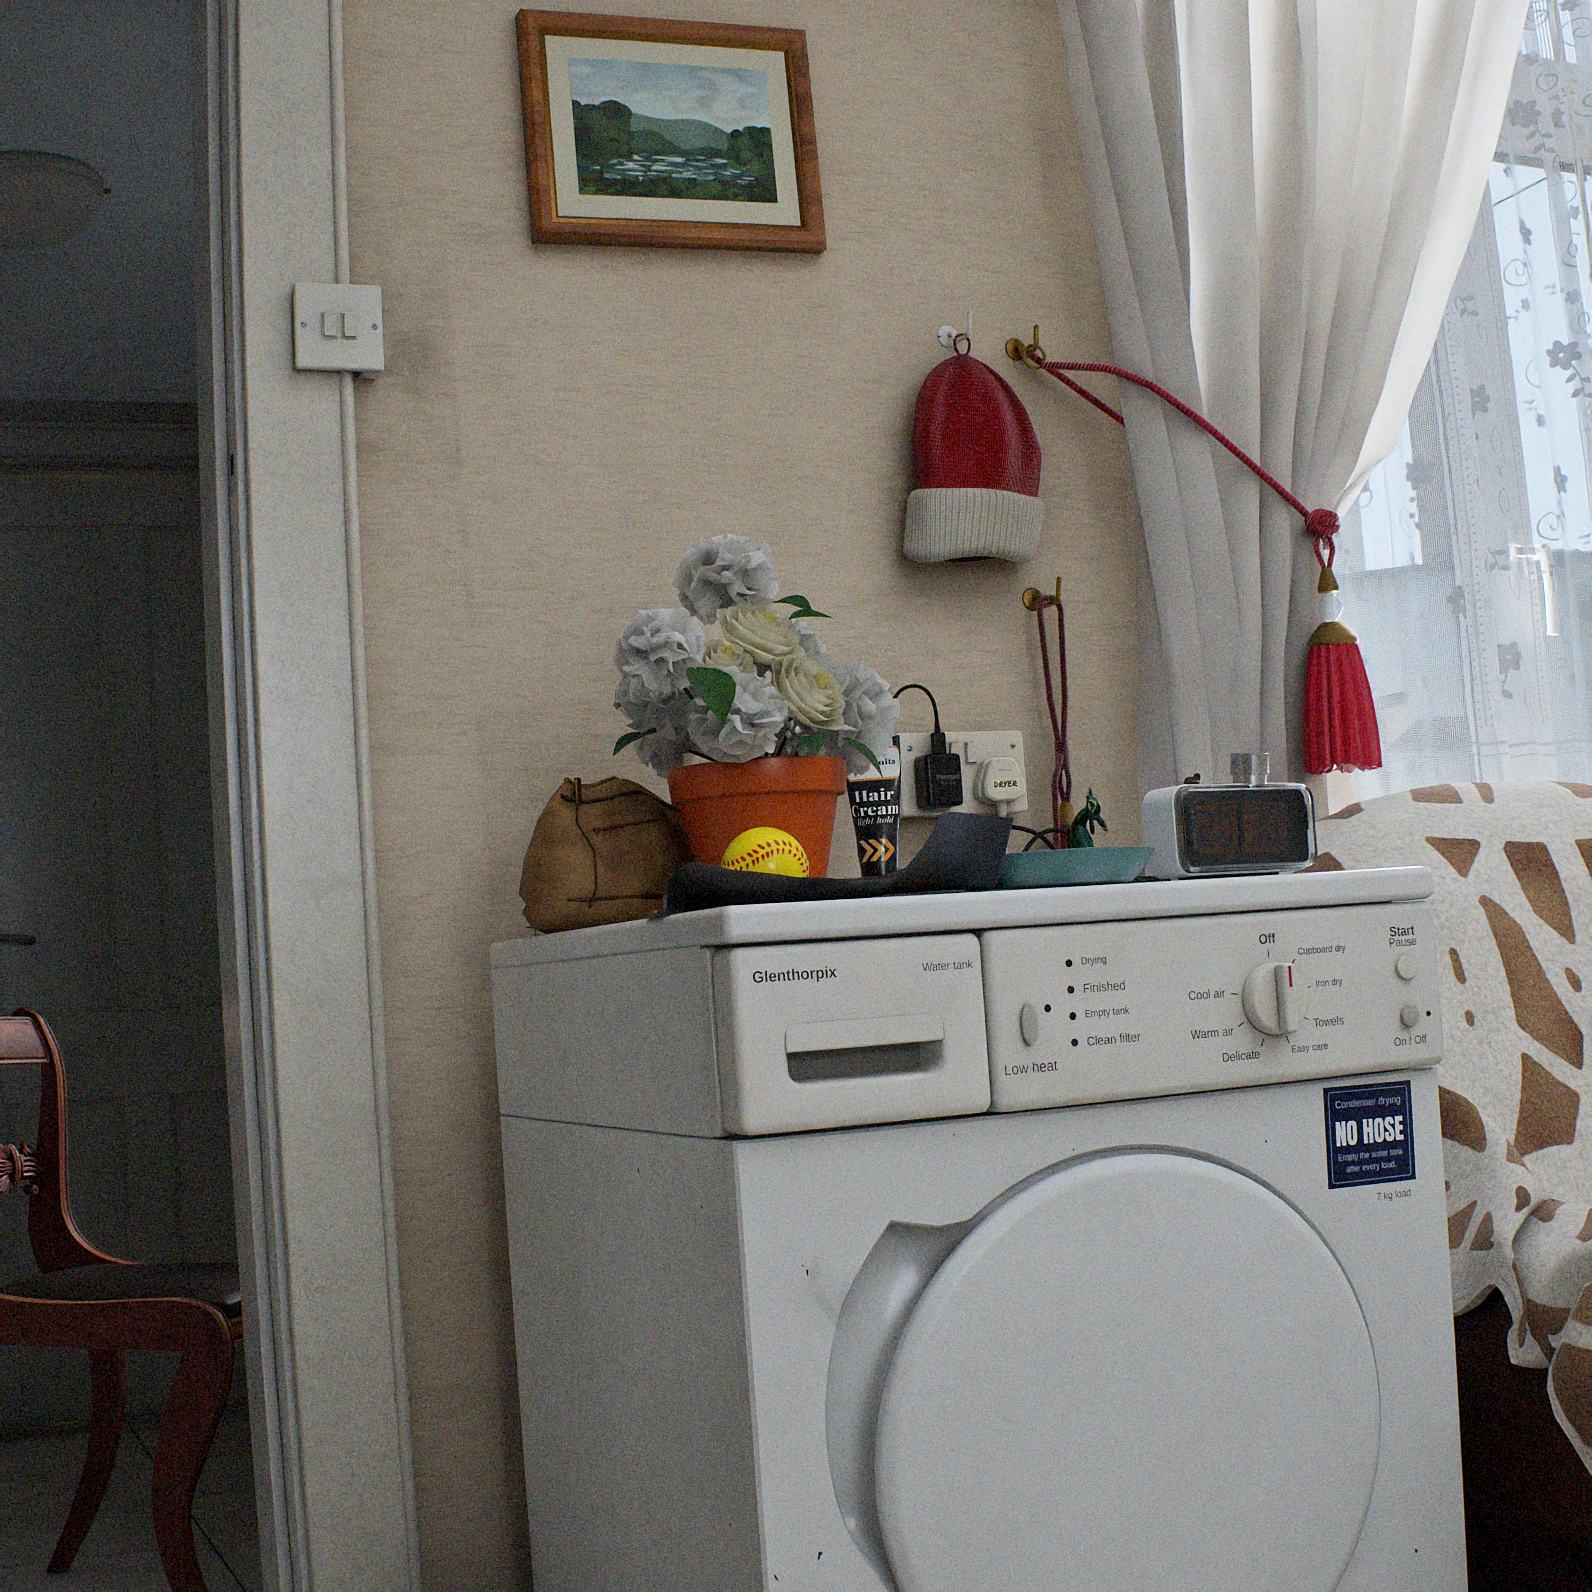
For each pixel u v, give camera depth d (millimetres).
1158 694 2361
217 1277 2913
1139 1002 1641
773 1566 1499
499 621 2209
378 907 2133
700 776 1916
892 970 1567
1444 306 2510
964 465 2370
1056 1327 1579
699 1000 1573
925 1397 1538
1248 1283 1646
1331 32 2513
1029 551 2397
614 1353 1777
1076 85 2382
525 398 2244
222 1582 3141
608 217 2285
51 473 4630
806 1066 1567
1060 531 2469
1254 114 2498
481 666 2197
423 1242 2115
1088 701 2460
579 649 2239
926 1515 1528
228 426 2165
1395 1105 1736
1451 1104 1942
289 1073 2064
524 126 2269
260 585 2101
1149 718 2369
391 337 2196
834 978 1549
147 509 4720
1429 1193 1741
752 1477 1509
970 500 2359
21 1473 3975
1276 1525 1634
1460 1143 1921
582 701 2234
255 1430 2231
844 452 2376
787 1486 1509
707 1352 1582
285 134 2155
